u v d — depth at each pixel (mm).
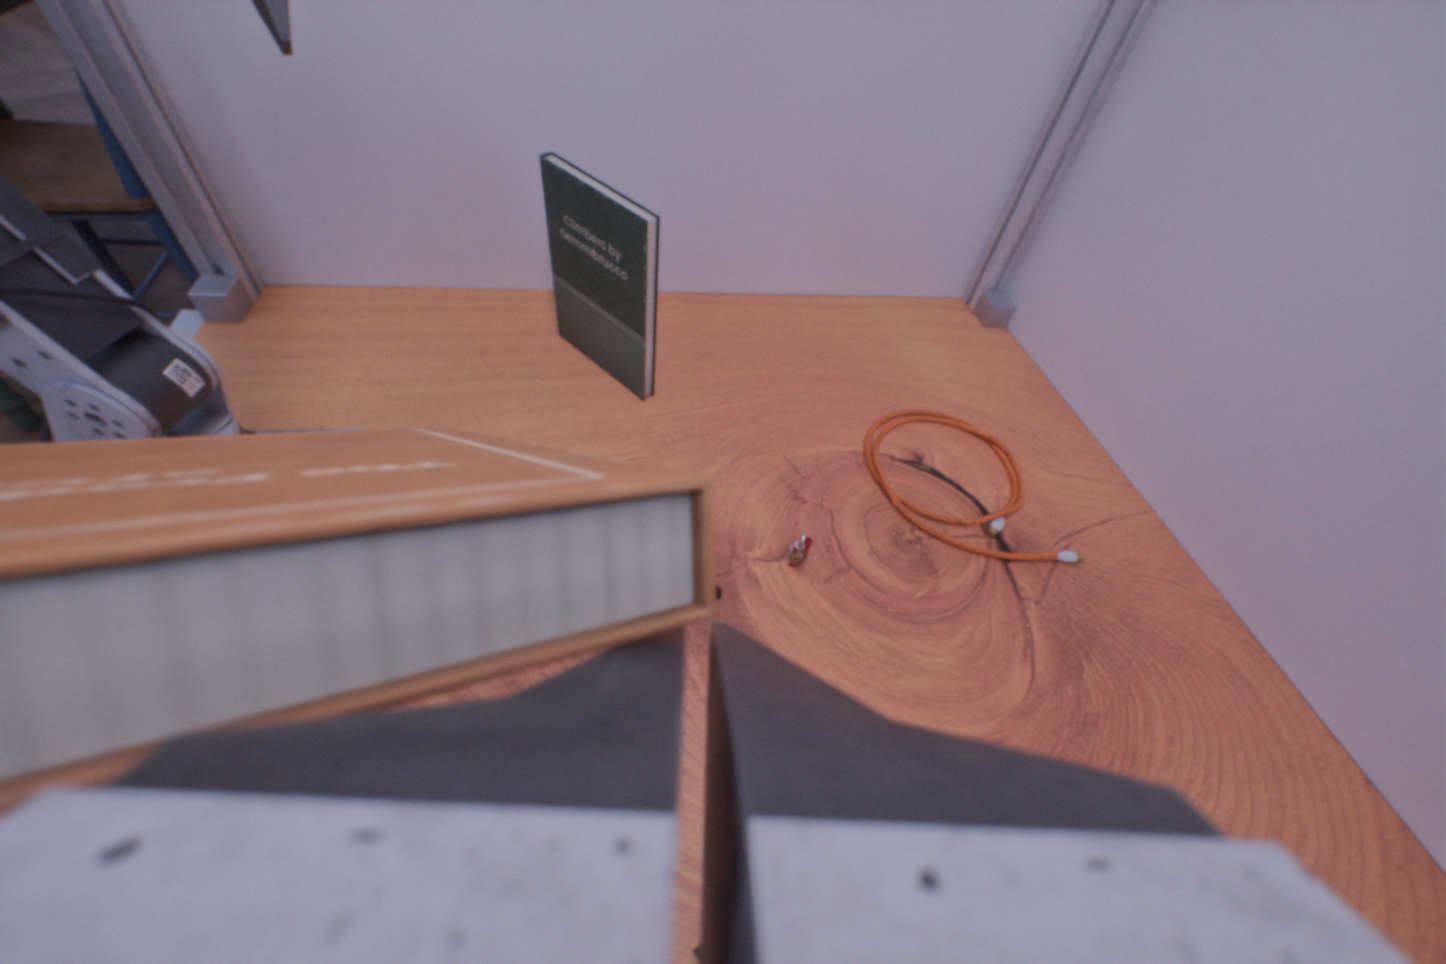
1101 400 721
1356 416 479
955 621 531
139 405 370
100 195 1221
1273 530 543
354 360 647
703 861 71
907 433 692
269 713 58
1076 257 746
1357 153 469
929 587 552
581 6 569
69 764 50
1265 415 544
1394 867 441
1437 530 436
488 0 553
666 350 733
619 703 58
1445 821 441
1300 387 516
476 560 68
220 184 625
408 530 63
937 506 621
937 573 563
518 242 729
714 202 736
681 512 83
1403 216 444
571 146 659
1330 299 491
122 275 1652
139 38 529
